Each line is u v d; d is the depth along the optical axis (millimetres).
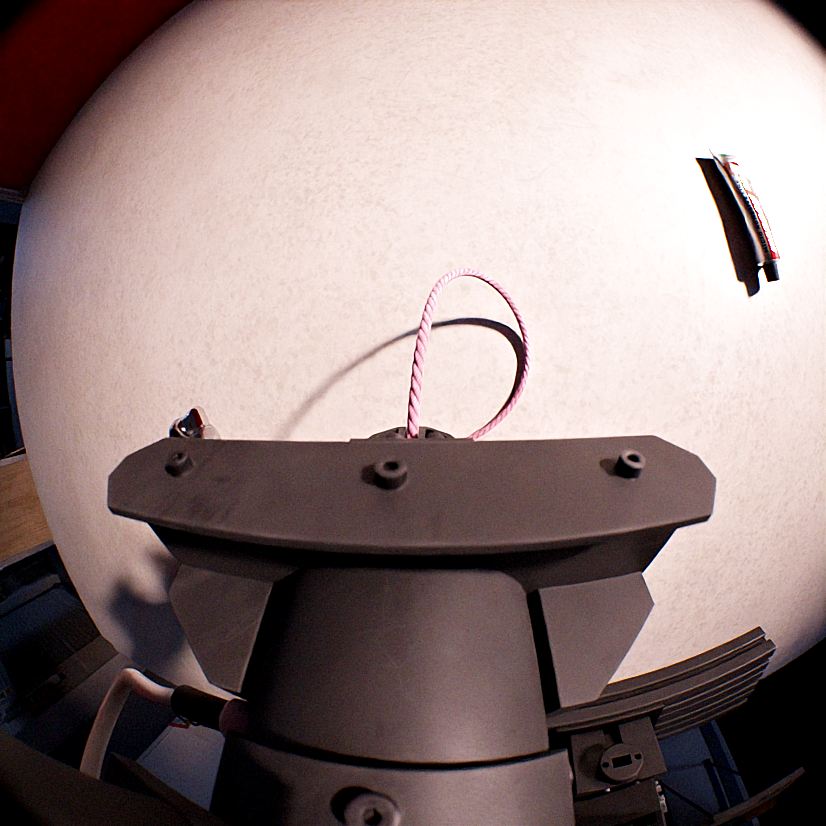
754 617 172
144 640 404
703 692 158
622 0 106
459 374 211
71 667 1042
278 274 228
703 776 310
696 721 163
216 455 52
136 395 286
